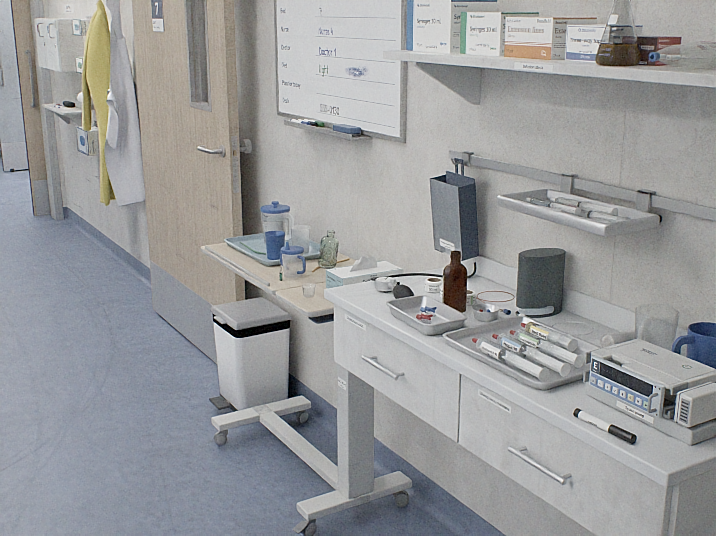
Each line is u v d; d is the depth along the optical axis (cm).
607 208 200.1
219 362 373.7
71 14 610.3
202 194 401.7
